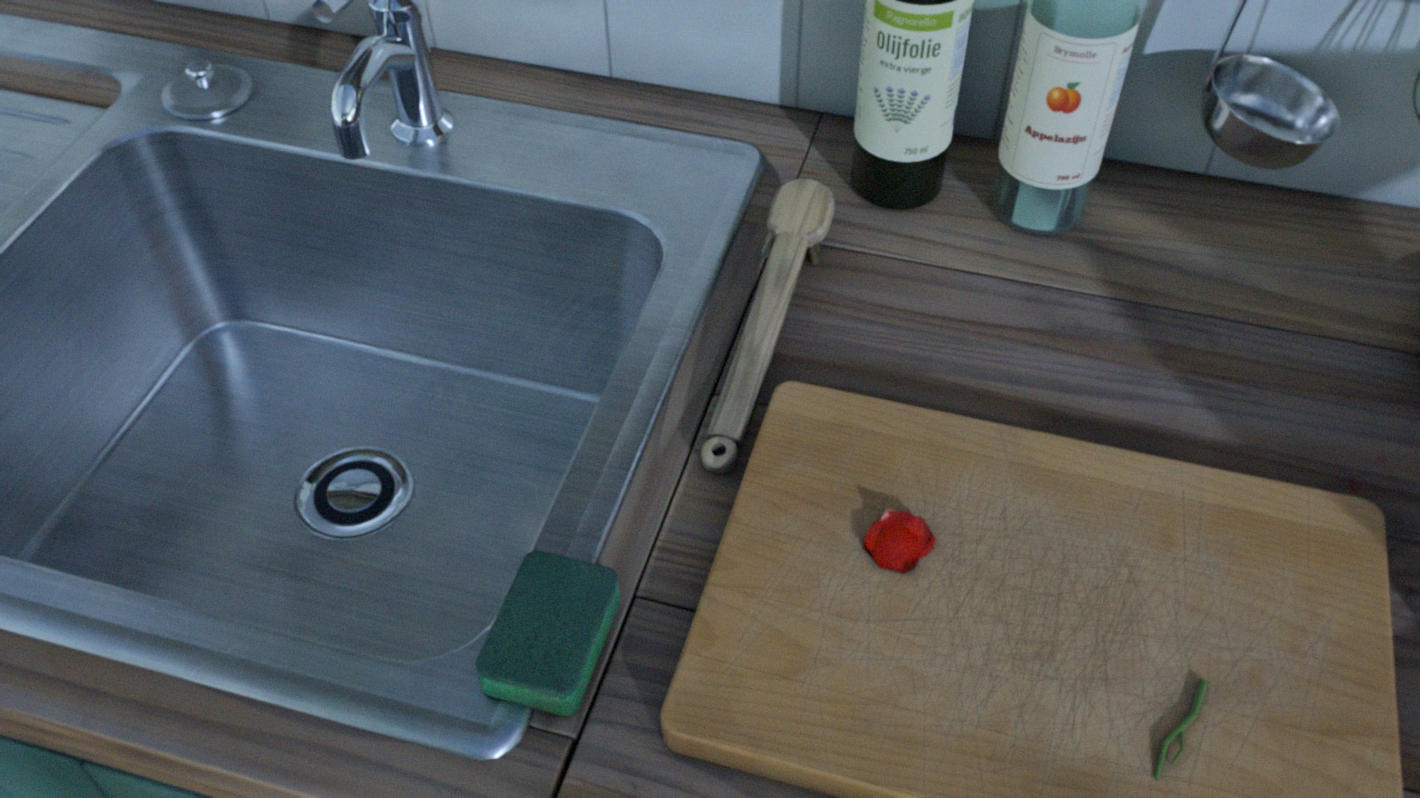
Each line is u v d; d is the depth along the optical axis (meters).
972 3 0.799
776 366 0.802
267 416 1.033
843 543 0.686
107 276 0.981
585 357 1.014
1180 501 0.701
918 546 0.680
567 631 0.644
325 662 0.664
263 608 0.913
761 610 0.659
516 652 0.637
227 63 1.024
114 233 0.981
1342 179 0.891
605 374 1.021
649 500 0.734
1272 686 0.627
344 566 0.936
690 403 0.783
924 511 0.699
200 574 0.933
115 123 0.974
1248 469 0.743
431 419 1.029
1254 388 0.785
